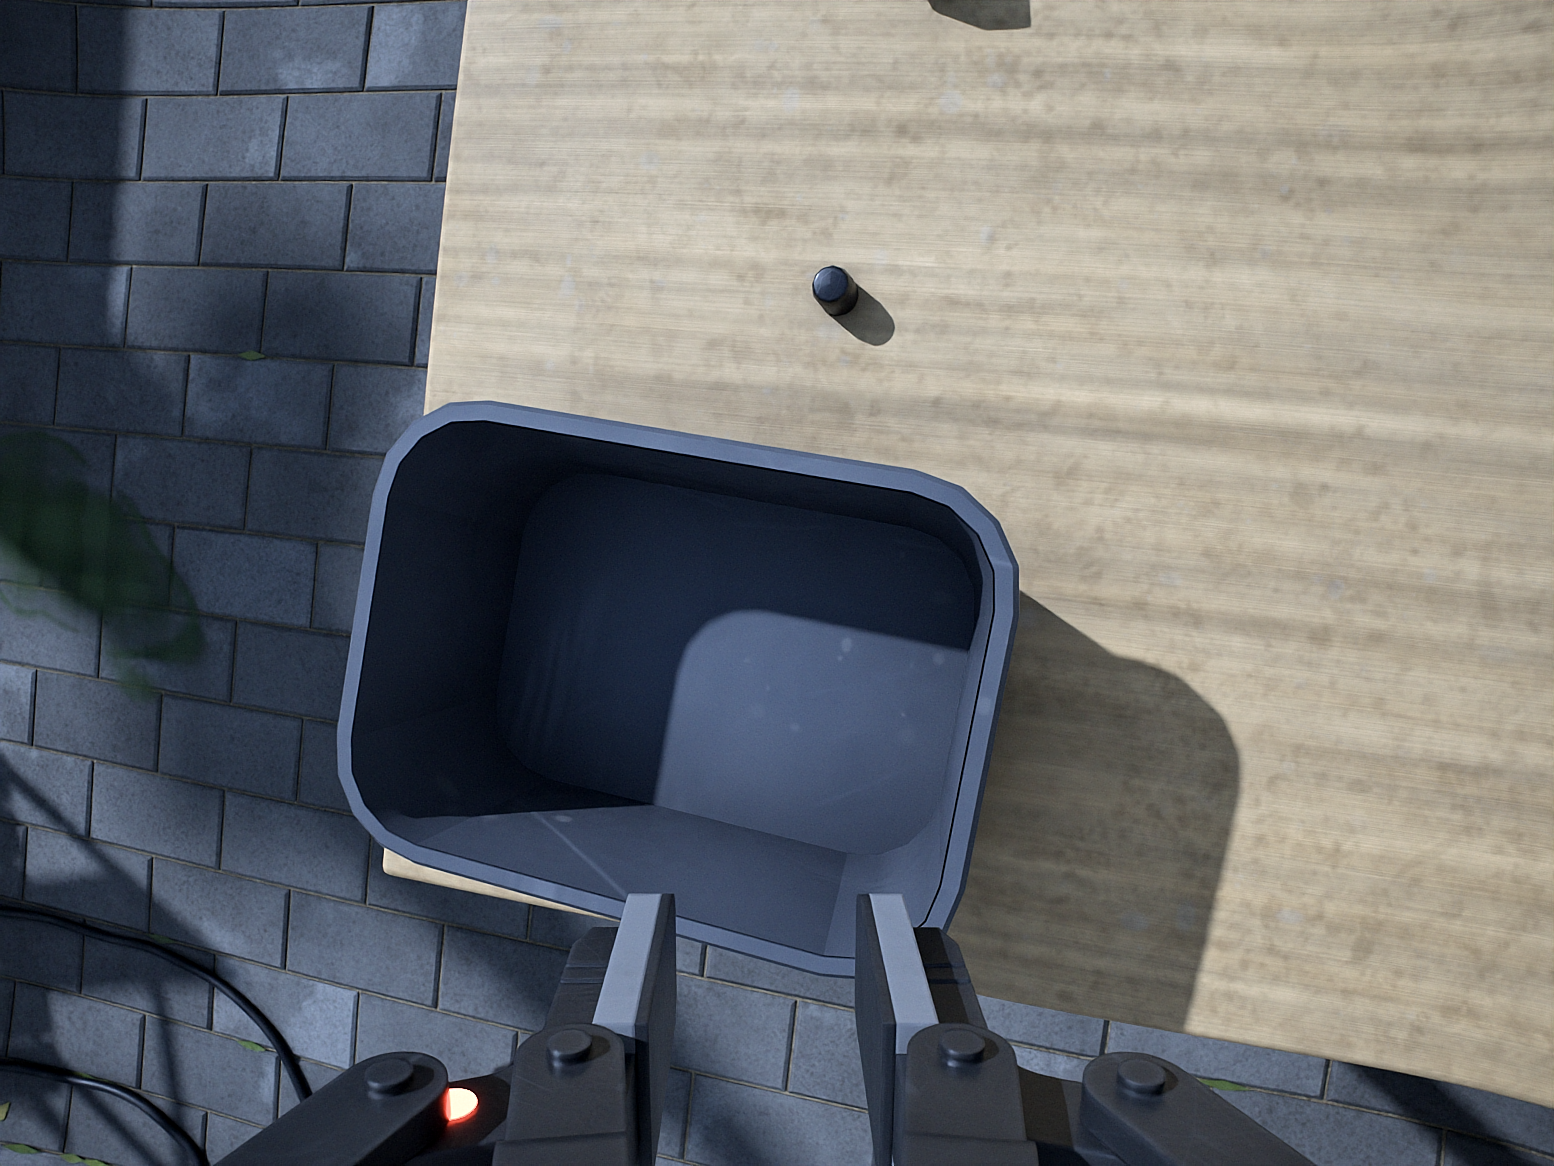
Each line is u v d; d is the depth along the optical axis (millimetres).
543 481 294
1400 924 253
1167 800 265
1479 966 249
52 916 1298
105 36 1246
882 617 278
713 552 289
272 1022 1232
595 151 296
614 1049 119
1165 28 260
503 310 304
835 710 282
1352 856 255
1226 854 262
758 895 249
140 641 1259
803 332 284
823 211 282
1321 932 258
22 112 1278
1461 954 250
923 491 218
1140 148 262
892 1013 128
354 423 1179
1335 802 256
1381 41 248
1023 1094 119
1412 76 247
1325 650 256
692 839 275
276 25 1190
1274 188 255
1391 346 250
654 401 294
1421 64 246
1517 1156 926
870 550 278
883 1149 129
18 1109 1327
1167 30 260
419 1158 108
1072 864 271
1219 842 263
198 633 1238
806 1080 1078
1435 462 248
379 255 1166
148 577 1252
